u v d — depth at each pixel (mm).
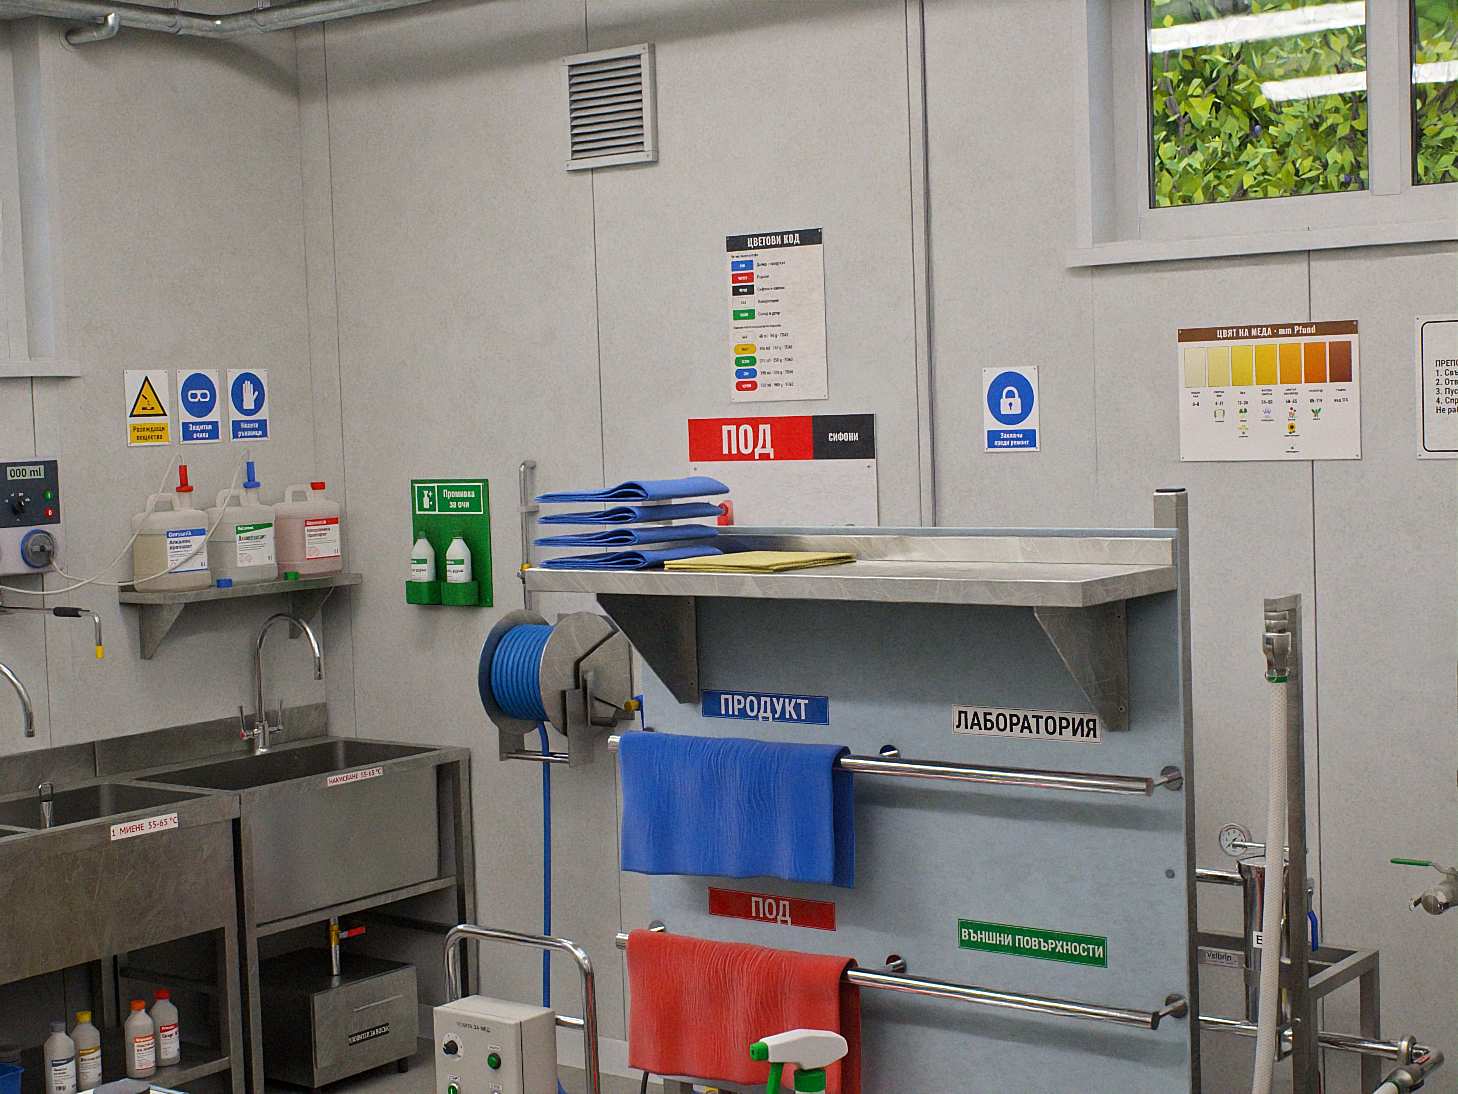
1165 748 2578
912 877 2797
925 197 5457
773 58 5709
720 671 2954
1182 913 2580
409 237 6514
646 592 2733
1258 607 5031
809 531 2853
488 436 6384
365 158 6598
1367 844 4919
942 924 2775
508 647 6006
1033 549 2648
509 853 6449
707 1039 2895
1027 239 5313
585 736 5978
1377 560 4860
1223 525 5068
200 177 6458
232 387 6554
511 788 6427
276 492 6694
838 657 2840
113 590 6235
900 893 2809
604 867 6238
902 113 5494
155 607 6276
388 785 6309
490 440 6381
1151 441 5159
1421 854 4848
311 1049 6053
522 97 6219
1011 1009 2725
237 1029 5849
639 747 2929
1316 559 4942
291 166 6727
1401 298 4789
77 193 6128
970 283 5414
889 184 5530
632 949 2958
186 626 6435
